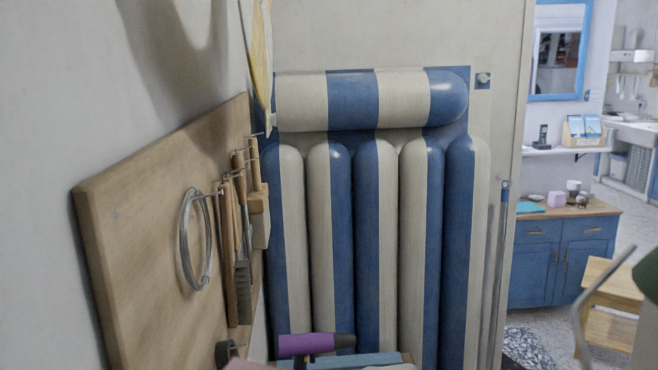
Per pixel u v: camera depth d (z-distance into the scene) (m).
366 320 1.423
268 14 0.783
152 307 0.387
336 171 1.277
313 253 1.372
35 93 0.256
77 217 0.293
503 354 2.562
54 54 0.278
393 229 1.352
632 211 4.897
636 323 2.659
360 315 1.438
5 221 0.225
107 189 0.311
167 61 0.516
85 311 0.301
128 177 0.349
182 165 0.503
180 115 0.560
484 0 1.315
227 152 0.798
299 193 1.311
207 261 0.565
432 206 1.322
